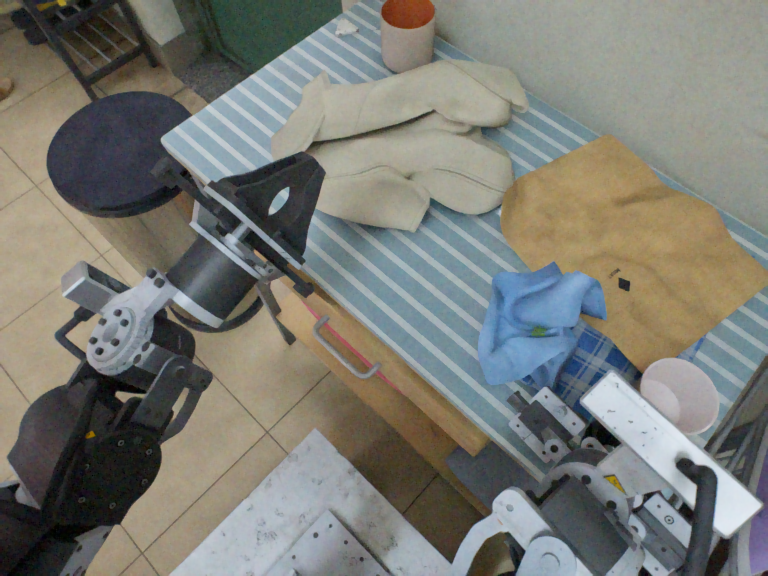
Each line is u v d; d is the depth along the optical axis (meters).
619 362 0.579
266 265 0.405
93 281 0.409
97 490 0.350
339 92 0.664
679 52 0.591
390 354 0.653
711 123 0.621
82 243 1.635
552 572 0.248
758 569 0.480
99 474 0.347
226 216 0.376
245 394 1.415
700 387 0.520
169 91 1.917
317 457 0.880
